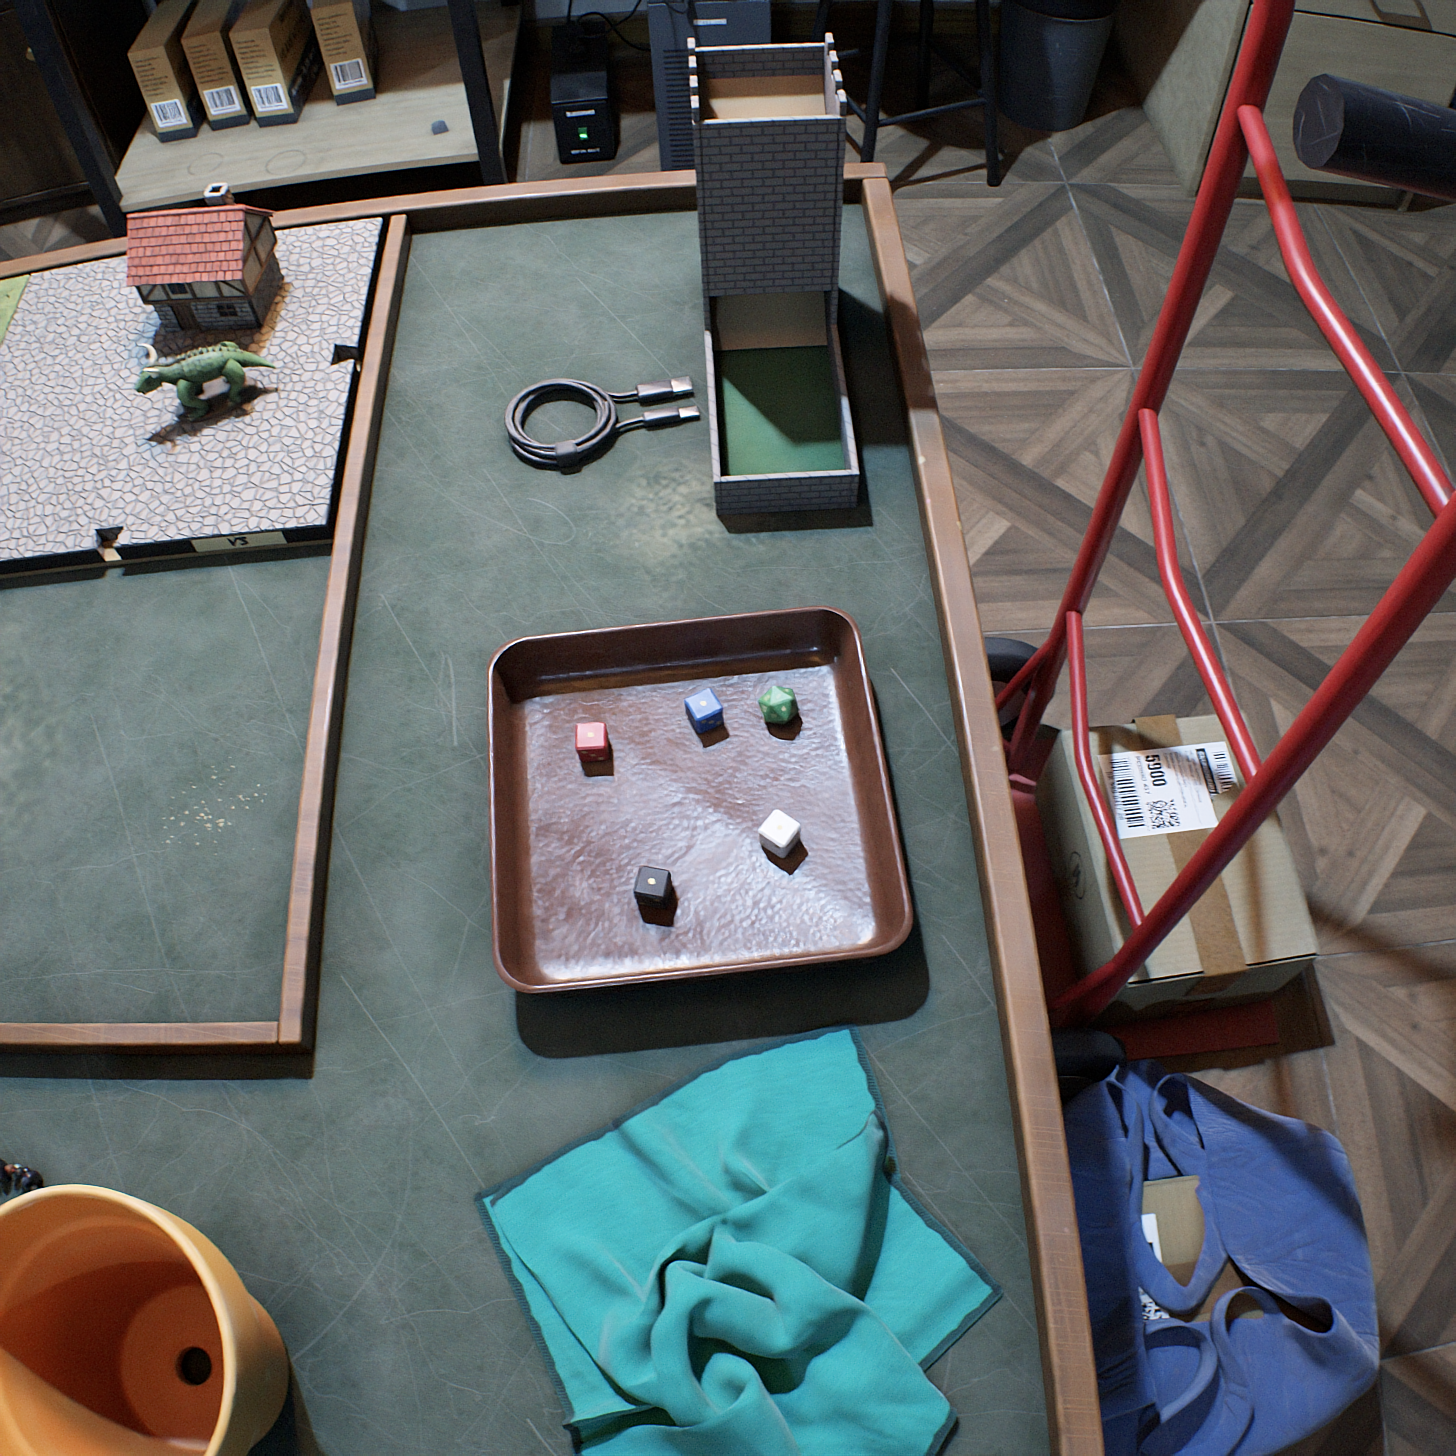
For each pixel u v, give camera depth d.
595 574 0.727
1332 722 0.680
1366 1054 1.328
